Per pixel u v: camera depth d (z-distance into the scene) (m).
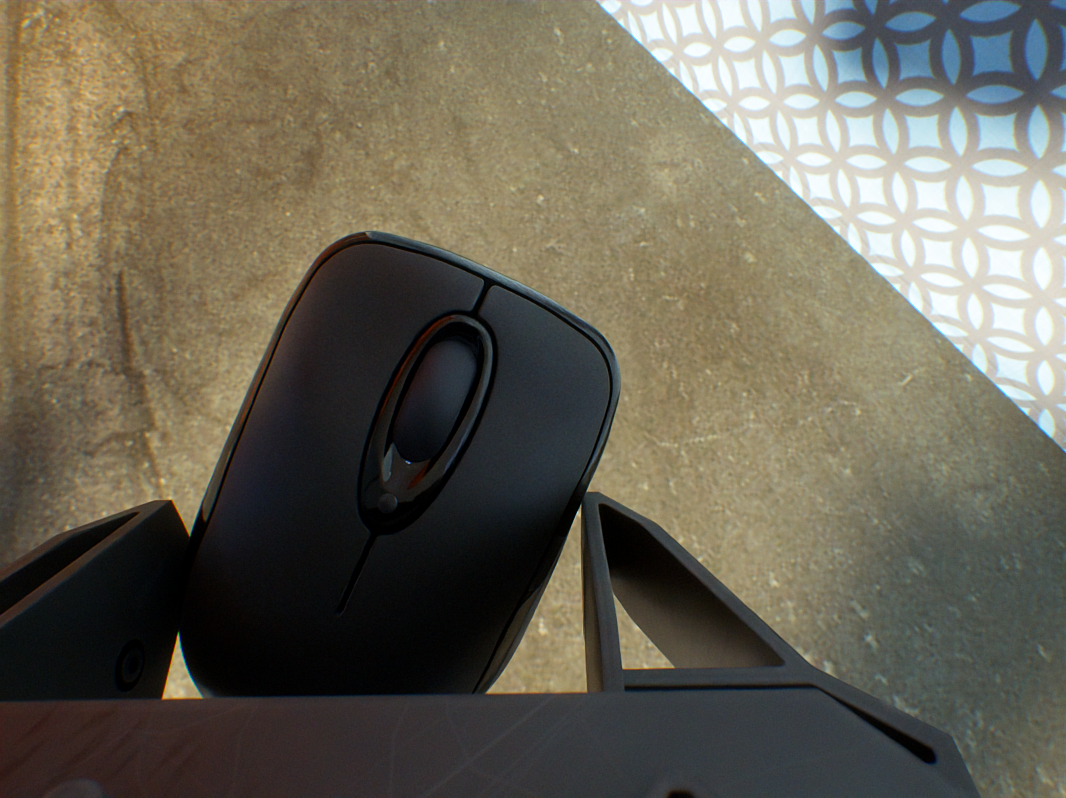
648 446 0.374
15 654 0.084
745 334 0.399
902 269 0.401
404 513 0.101
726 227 0.420
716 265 0.411
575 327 0.114
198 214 0.398
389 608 0.102
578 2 0.465
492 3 0.460
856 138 0.371
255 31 0.440
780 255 0.416
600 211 0.417
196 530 0.110
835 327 0.404
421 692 0.106
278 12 0.446
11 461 0.350
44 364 0.366
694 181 0.428
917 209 0.368
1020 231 0.330
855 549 0.365
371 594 0.102
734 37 0.393
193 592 0.107
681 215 0.420
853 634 0.352
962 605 0.360
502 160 0.423
